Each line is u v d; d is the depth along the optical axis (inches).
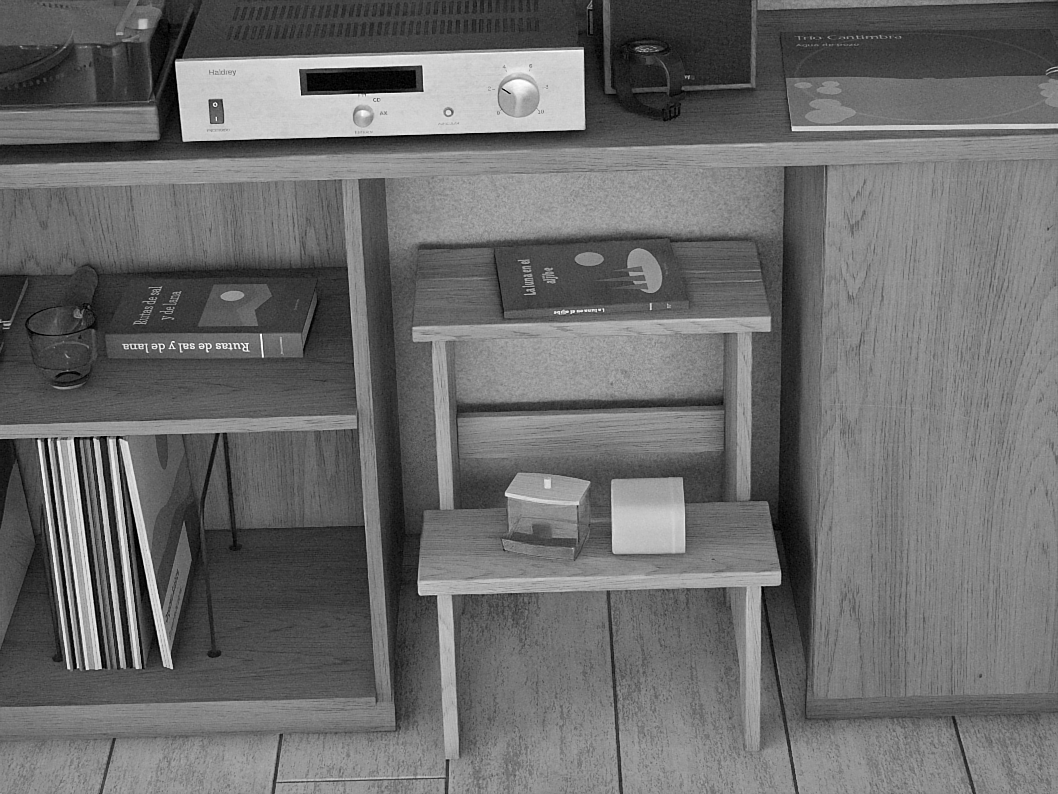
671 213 125.44
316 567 128.68
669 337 128.50
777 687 123.92
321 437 130.12
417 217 125.49
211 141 106.93
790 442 125.10
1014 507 113.19
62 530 117.19
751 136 105.57
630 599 131.65
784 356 127.01
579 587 114.80
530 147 105.19
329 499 131.76
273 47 105.75
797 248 118.92
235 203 124.27
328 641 122.31
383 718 120.97
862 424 111.28
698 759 118.58
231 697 118.17
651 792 116.34
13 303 121.98
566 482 116.87
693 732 120.58
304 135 105.74
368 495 113.70
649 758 118.77
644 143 105.21
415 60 104.28
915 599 115.33
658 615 130.15
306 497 131.70
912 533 113.77
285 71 104.47
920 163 105.77
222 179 105.47
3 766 119.76
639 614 130.29
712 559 115.65
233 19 109.24
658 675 125.11
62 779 118.66
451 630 116.51
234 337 116.20
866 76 111.16
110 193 124.01
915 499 112.99
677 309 116.69
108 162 105.16
